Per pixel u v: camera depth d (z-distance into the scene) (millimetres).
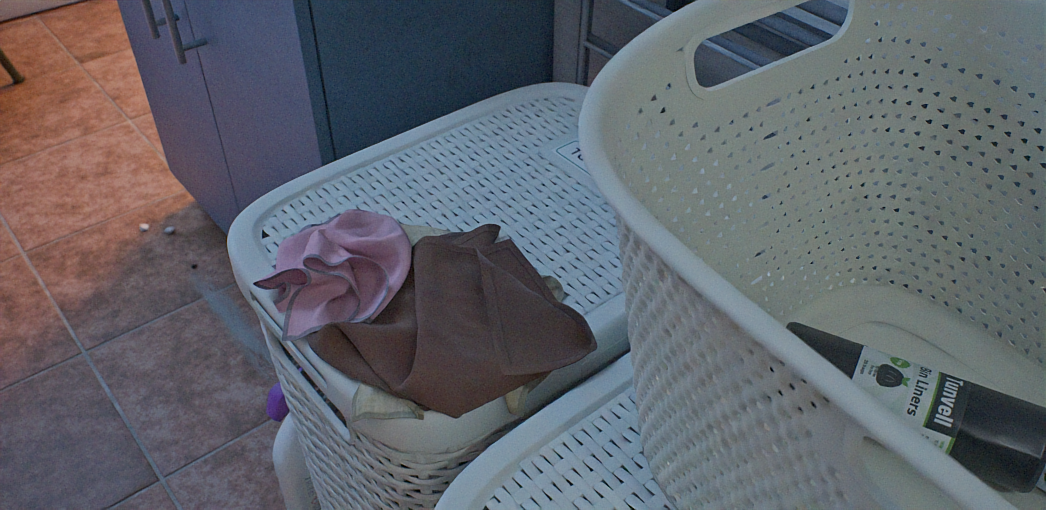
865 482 376
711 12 521
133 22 1527
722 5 525
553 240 809
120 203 1829
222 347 1534
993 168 651
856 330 715
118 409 1434
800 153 624
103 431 1399
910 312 729
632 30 1127
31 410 1428
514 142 927
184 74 1416
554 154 908
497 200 851
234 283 1656
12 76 2155
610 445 641
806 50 581
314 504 1257
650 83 509
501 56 1208
